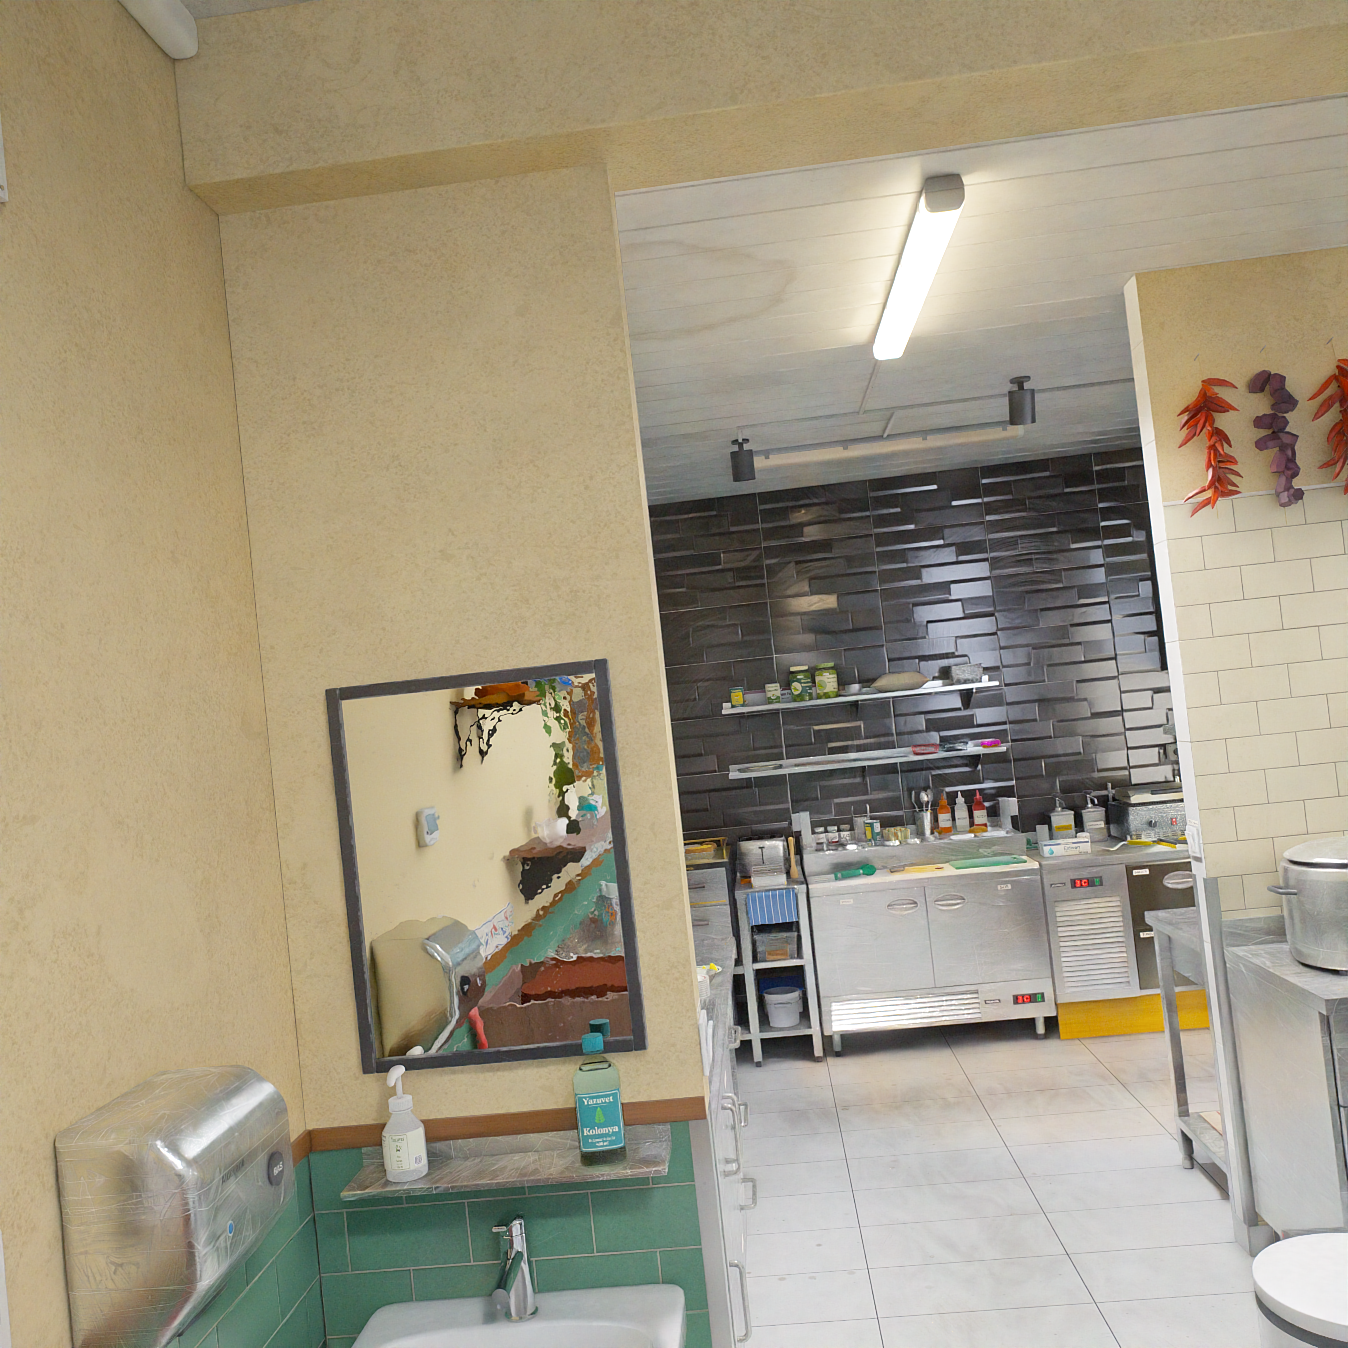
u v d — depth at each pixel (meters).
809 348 4.077
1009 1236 3.864
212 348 1.958
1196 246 3.477
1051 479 6.590
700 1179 1.941
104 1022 1.442
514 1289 1.865
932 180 2.812
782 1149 4.827
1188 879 5.780
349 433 2.012
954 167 2.775
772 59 1.853
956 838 6.317
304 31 1.908
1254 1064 3.437
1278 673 3.598
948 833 6.459
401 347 2.009
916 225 2.967
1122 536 6.556
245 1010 1.819
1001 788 6.574
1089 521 6.573
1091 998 5.821
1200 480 3.627
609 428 1.981
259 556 2.019
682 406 4.668
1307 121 2.729
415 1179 1.893
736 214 2.909
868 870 5.992
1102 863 5.824
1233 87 1.961
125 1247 1.296
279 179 1.931
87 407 1.554
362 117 1.898
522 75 1.881
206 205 1.995
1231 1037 3.583
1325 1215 3.071
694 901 5.993
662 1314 1.838
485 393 1.997
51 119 1.542
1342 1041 2.960
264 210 2.031
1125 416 5.726
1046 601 6.580
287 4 1.911
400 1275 1.975
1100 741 6.542
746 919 5.972
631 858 1.963
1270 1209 3.434
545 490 1.986
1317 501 3.600
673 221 2.911
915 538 6.638
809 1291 3.642
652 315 3.575
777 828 6.658
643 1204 1.949
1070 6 1.822
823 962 5.915
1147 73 1.885
